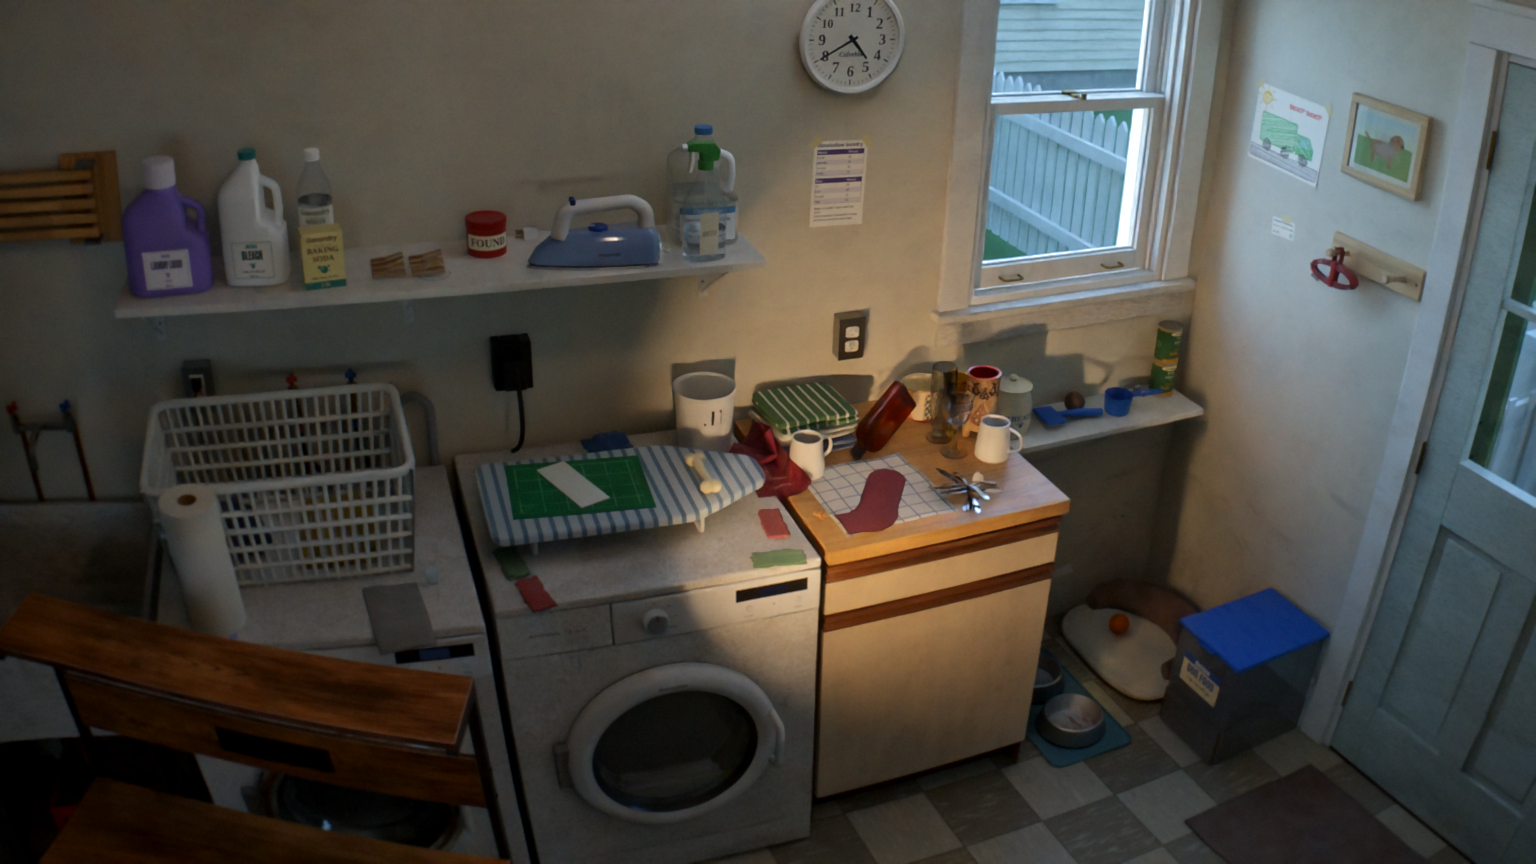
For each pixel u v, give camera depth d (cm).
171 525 175.3
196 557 177.7
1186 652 305.4
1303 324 313.7
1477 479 259.0
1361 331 294.2
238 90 222.4
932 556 259.2
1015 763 297.5
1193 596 359.2
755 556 235.9
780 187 284.7
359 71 233.6
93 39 204.3
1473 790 251.1
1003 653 278.3
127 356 222.7
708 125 262.3
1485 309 257.4
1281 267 320.9
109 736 221.8
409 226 247.0
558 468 247.2
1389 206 284.2
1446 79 265.4
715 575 229.5
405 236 247.2
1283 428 321.7
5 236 198.6
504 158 253.0
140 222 198.7
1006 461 285.8
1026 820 275.5
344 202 239.0
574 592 218.3
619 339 276.6
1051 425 324.4
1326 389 306.2
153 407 211.8
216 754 149.7
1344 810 273.6
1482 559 257.7
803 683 247.3
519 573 220.1
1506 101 249.7
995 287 328.6
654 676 225.9
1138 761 298.8
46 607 138.2
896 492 267.6
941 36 292.9
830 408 285.1
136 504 226.5
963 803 281.2
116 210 213.6
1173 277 346.9
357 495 231.6
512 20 245.8
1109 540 369.8
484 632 205.6
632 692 223.2
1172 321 349.4
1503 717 246.3
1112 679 328.4
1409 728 275.6
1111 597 359.5
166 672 133.6
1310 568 311.5
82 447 221.0
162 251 202.2
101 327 218.4
